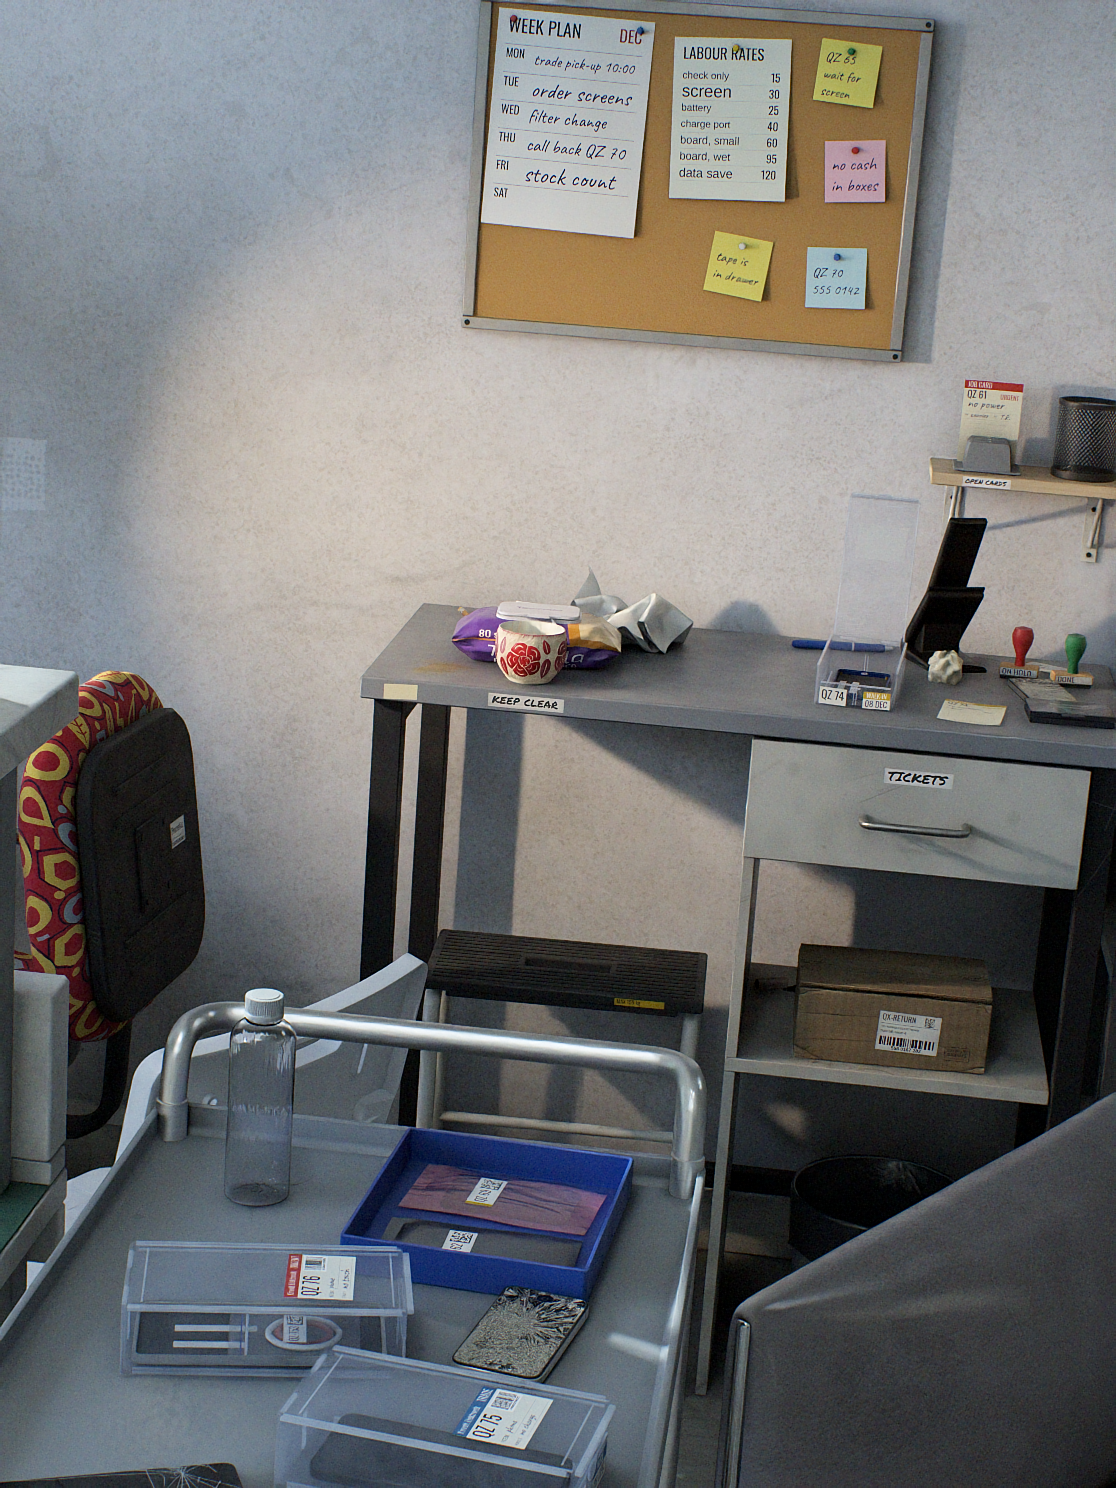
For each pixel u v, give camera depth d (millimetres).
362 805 3706
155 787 3086
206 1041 2243
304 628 3654
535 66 3416
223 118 3496
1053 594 3522
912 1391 2109
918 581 3539
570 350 3518
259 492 3614
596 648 3255
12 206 3558
